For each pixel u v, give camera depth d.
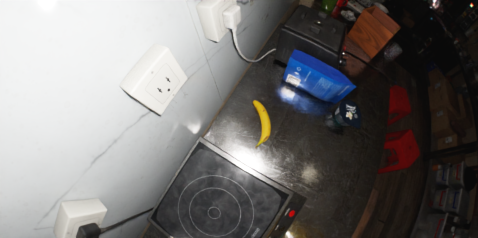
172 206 0.369
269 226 0.333
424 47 1.256
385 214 0.902
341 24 0.440
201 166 0.403
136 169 0.289
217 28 0.256
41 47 0.064
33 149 0.080
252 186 0.374
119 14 0.123
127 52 0.162
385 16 0.476
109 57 0.142
